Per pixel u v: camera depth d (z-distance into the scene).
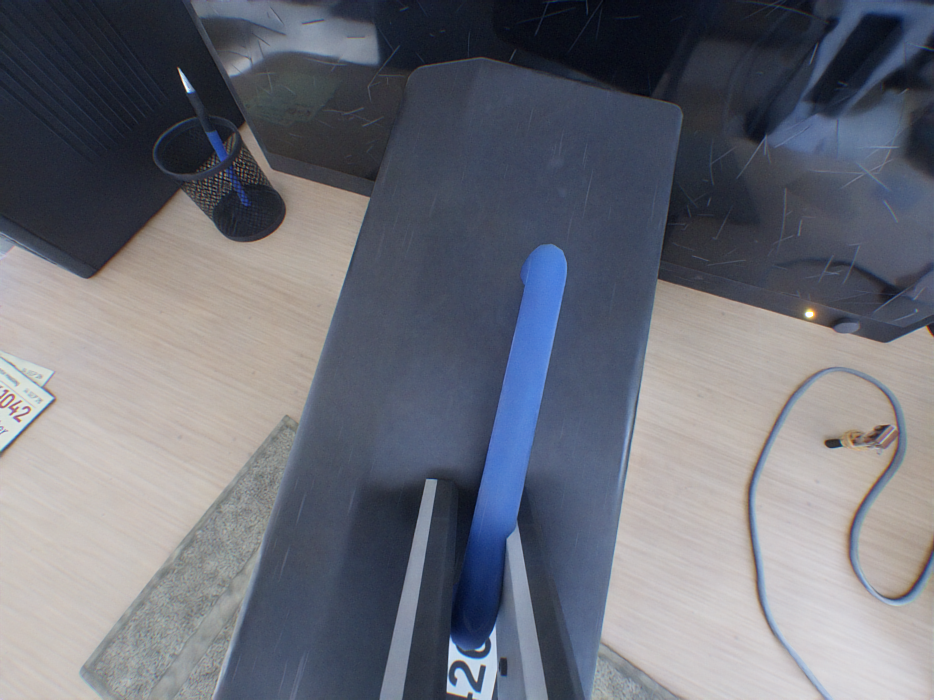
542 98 0.130
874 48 0.140
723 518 0.314
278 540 0.110
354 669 0.098
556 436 0.110
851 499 0.319
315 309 0.397
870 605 0.290
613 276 0.119
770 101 0.164
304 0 0.196
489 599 0.077
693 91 0.170
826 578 0.297
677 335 0.379
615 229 0.122
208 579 0.299
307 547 0.107
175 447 0.344
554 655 0.056
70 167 0.358
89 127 0.359
